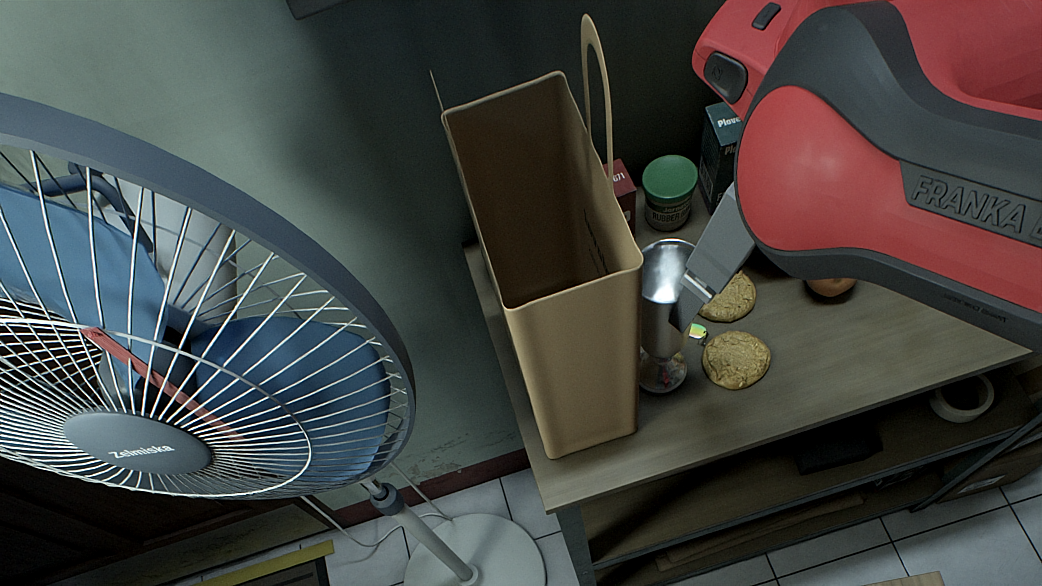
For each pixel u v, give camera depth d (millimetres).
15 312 754
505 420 1310
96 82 561
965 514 1373
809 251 259
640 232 794
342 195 730
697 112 759
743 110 355
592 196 557
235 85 594
